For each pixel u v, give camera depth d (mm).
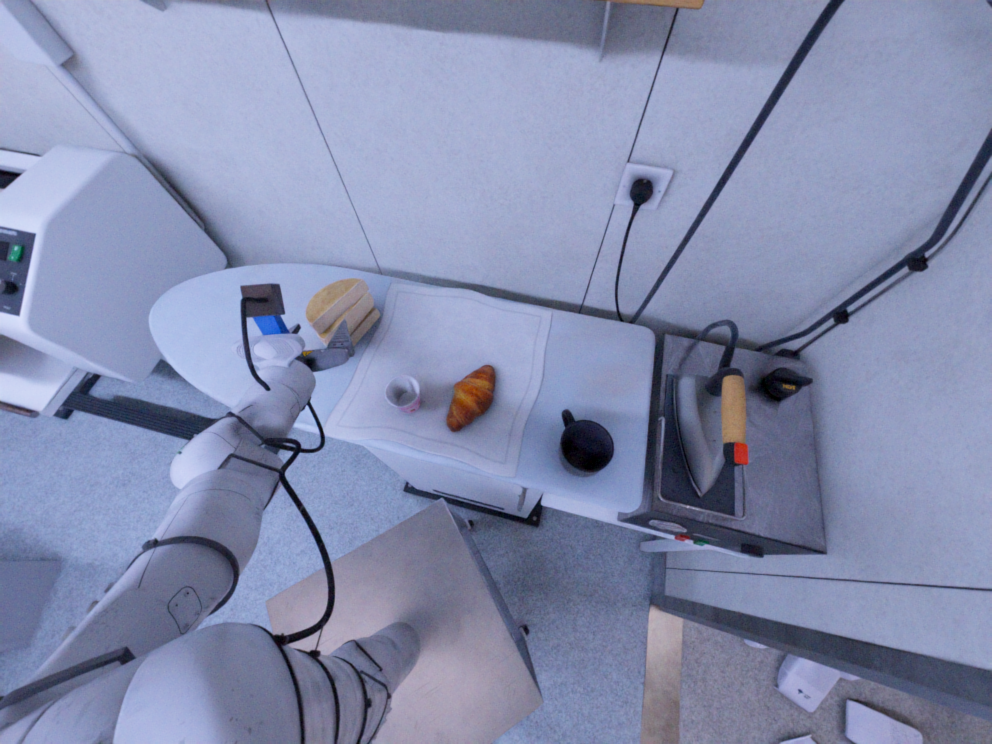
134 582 229
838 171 596
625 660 1309
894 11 438
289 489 394
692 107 569
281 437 484
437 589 789
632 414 744
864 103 516
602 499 678
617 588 1401
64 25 704
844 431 706
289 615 775
